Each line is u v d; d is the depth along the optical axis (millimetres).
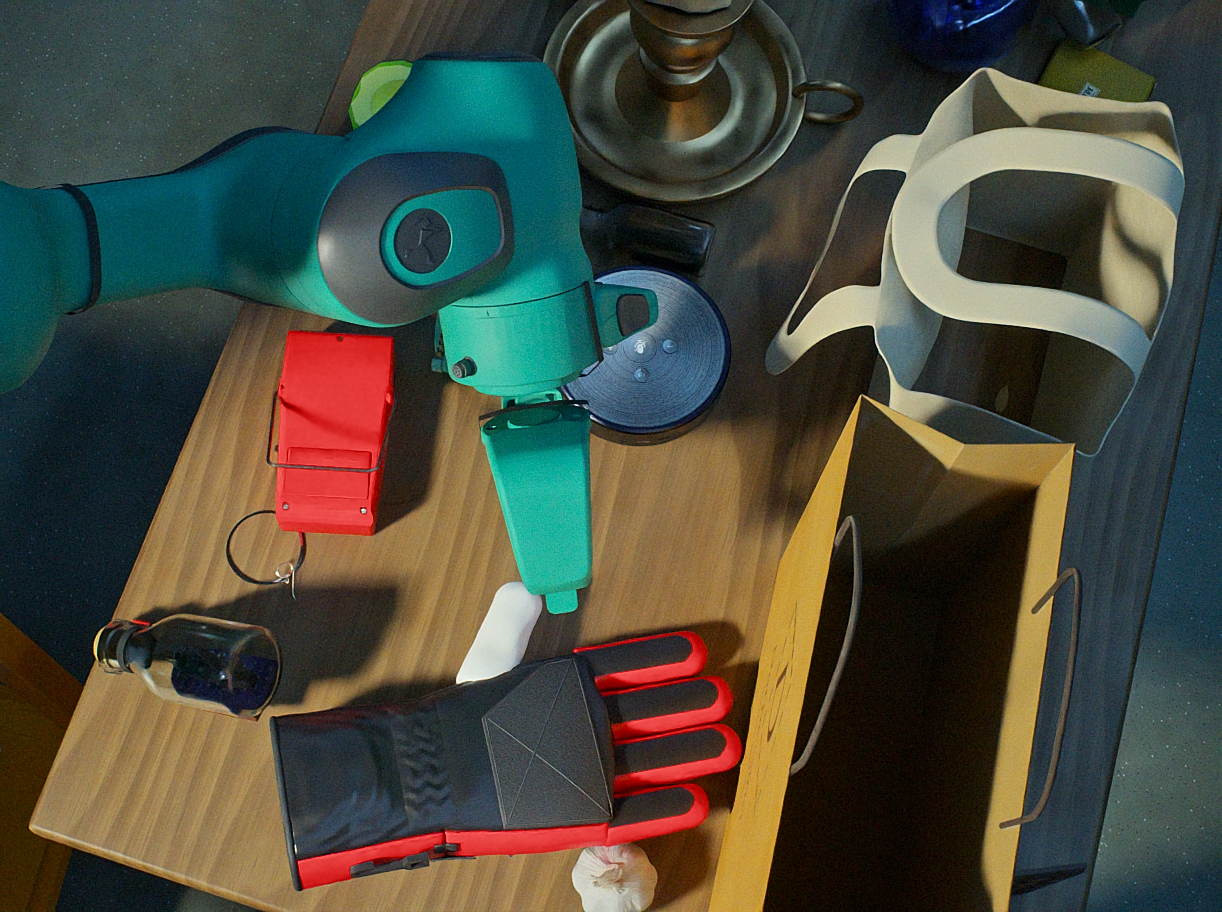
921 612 1171
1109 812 1884
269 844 1102
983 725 950
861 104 1269
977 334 1246
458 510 1186
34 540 1946
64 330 2037
